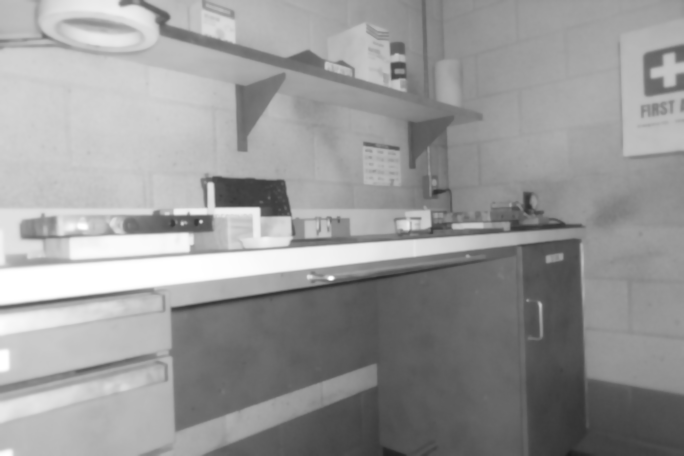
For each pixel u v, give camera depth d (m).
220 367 1.464
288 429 1.706
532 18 2.163
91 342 0.650
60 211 1.190
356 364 1.887
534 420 1.626
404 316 1.896
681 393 1.832
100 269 0.649
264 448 1.633
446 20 2.453
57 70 1.213
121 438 0.675
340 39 1.767
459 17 2.402
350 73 1.620
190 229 0.874
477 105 2.350
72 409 0.632
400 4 2.219
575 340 1.907
